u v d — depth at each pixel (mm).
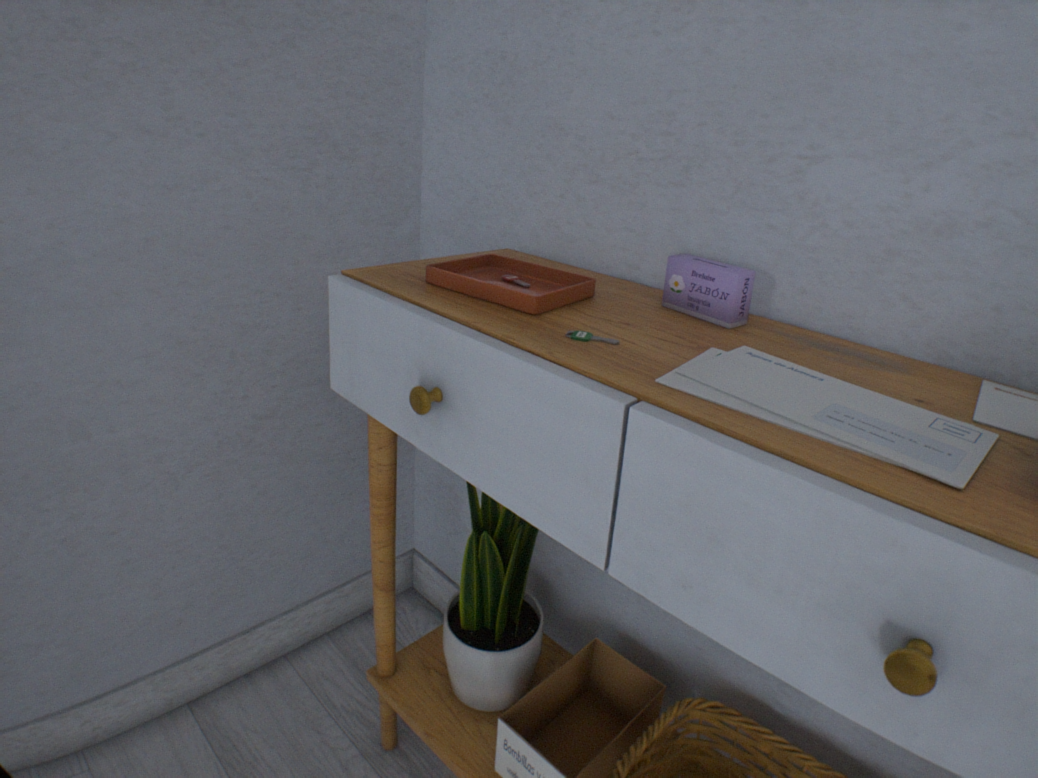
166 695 949
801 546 372
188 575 955
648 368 517
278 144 915
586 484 493
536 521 542
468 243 1053
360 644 1165
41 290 726
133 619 897
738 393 471
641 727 773
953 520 325
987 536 313
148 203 800
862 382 517
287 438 1040
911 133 571
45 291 729
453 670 844
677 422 432
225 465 967
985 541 309
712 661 818
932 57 547
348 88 976
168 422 884
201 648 997
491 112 969
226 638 1030
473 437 589
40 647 793
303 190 961
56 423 769
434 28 1037
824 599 365
